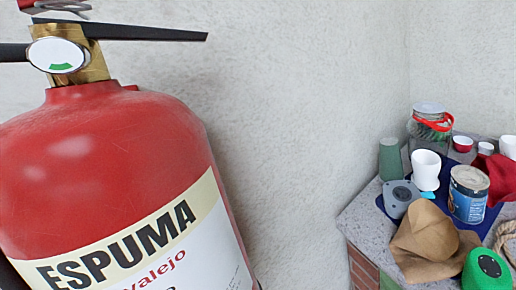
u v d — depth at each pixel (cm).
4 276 9.6
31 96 15.7
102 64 13.8
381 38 63.9
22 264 8.7
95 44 13.4
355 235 41.8
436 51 75.7
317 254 49.9
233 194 31.7
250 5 30.9
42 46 10.3
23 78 15.3
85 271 10.0
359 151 60.5
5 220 8.1
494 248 33.9
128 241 11.4
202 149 17.4
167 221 13.4
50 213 9.0
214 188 18.3
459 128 76.0
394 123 78.8
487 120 67.9
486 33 62.2
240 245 21.8
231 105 30.2
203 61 26.7
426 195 47.7
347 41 50.6
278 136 37.4
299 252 44.7
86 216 10.0
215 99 28.4
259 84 33.5
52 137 9.6
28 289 10.6
